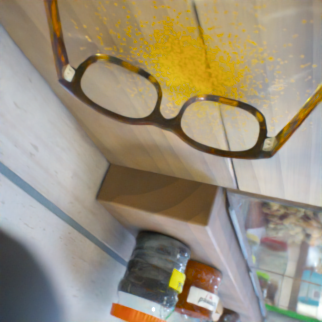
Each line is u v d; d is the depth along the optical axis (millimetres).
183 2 216
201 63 255
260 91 262
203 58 250
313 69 229
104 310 534
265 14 205
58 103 372
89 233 467
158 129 356
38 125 352
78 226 443
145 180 453
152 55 266
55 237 405
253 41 225
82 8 247
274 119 285
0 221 331
